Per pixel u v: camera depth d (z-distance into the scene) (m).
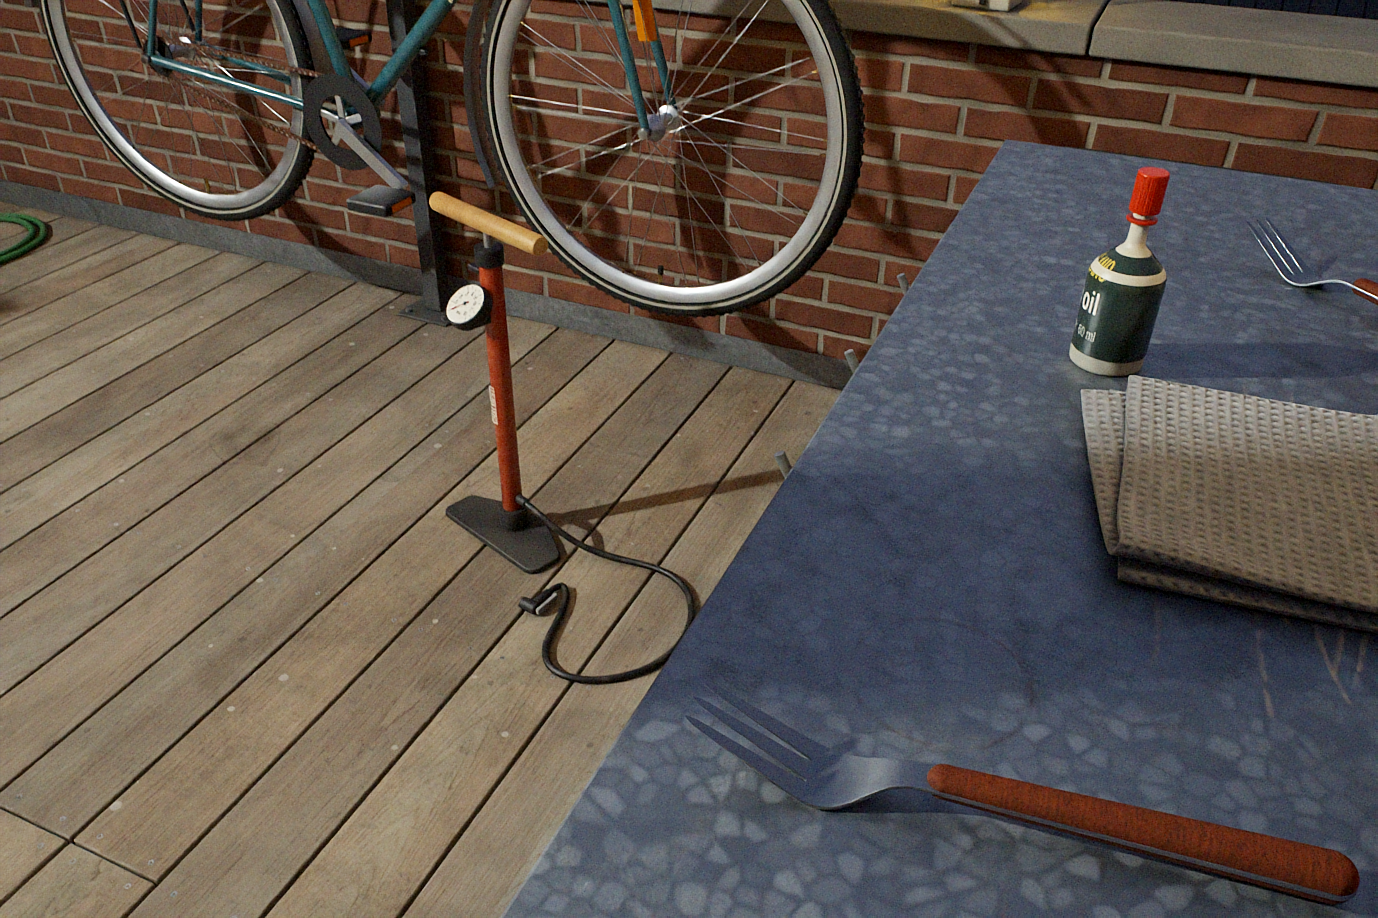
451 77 2.319
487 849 1.352
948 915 0.310
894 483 0.489
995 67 1.863
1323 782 0.352
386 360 2.395
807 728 0.368
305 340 2.467
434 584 1.769
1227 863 0.313
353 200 1.924
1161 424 0.511
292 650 1.637
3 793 1.411
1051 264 0.696
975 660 0.396
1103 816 0.320
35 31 2.753
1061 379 0.571
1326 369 0.584
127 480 2.001
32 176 3.046
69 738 1.489
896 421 0.533
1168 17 1.800
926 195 2.027
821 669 0.391
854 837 0.331
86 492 1.967
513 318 2.575
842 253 2.156
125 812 1.389
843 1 1.887
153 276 2.742
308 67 2.031
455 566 1.807
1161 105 1.788
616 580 1.784
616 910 0.310
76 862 1.328
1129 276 0.544
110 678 1.585
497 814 1.395
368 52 2.373
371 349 2.436
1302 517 0.451
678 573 1.801
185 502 1.946
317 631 1.673
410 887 1.306
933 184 2.011
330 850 1.347
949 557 0.445
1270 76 1.704
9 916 1.267
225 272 2.767
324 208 2.659
